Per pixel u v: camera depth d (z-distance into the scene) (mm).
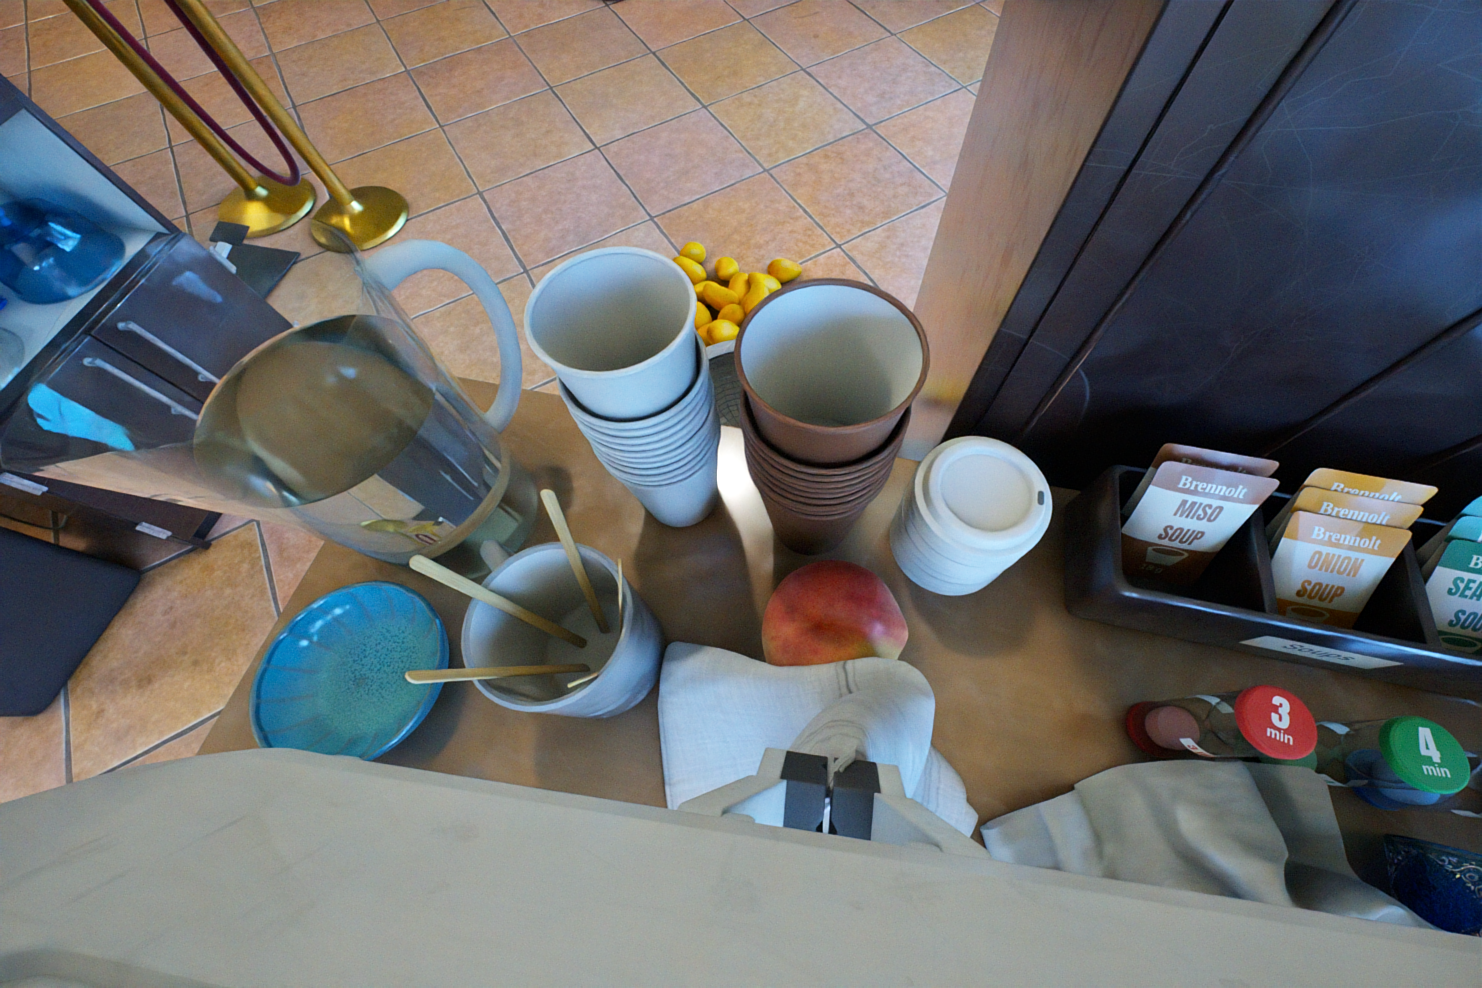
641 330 274
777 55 2148
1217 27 170
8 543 1049
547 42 2220
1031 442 379
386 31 2280
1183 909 63
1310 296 240
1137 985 52
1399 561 302
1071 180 223
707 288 1503
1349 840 289
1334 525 297
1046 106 289
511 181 1859
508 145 1942
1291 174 200
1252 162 200
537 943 51
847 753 118
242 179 1724
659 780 308
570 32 2249
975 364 337
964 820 292
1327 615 310
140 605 1255
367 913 53
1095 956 55
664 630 343
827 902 60
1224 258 234
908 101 2005
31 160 1022
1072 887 66
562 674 326
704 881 62
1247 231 222
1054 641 335
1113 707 319
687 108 2014
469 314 1609
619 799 304
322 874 58
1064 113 253
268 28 2309
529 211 1793
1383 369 265
